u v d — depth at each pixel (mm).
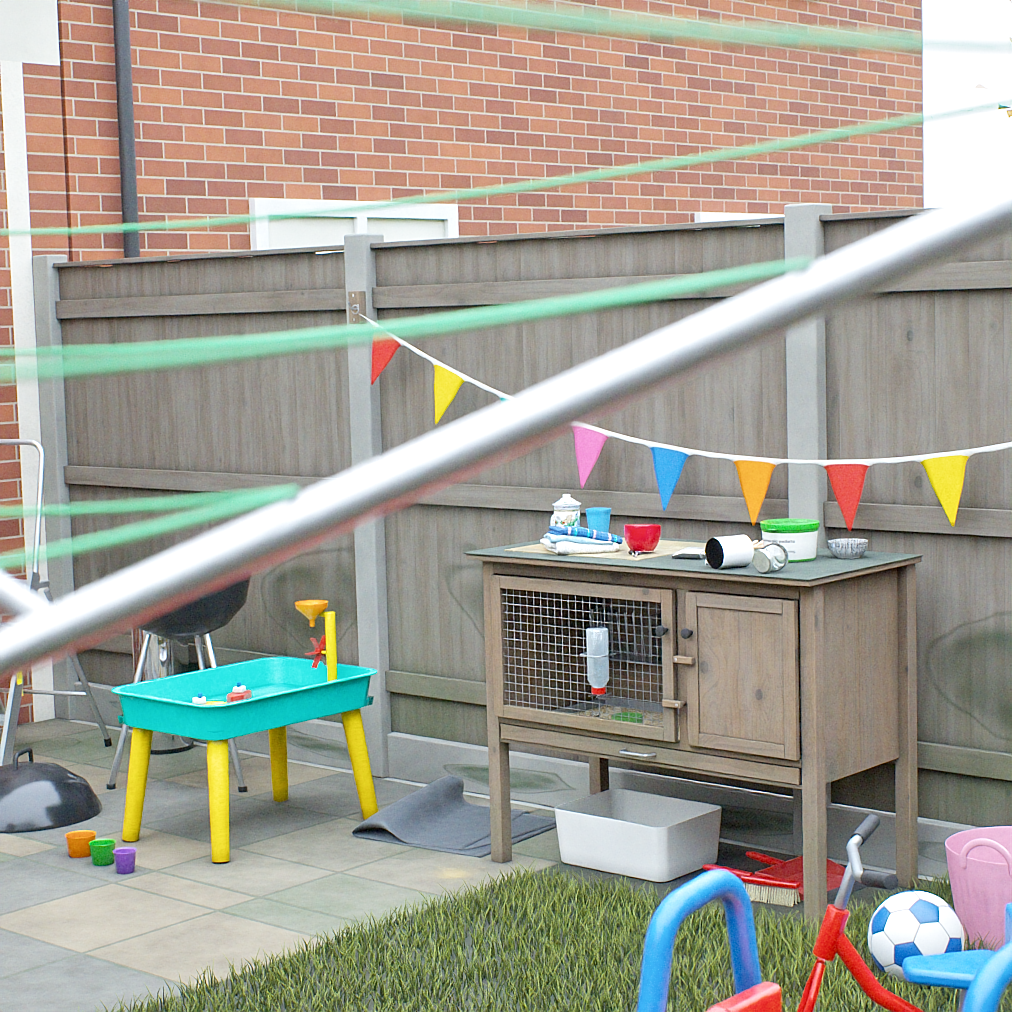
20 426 7906
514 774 6497
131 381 7650
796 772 5060
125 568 7780
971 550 5360
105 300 7672
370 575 6813
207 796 6683
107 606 880
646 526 5466
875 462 5409
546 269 6243
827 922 3699
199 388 7391
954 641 5419
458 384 6390
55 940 5163
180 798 6666
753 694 5110
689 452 5814
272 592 7226
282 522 882
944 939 4535
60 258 7894
